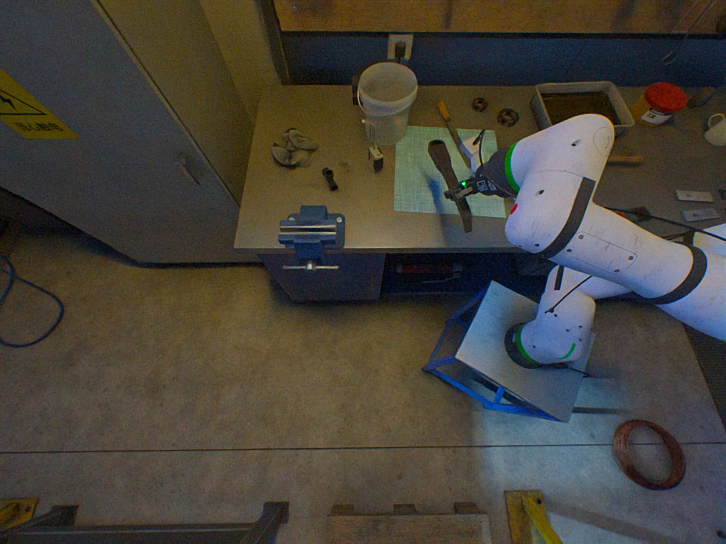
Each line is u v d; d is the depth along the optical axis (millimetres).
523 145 521
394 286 1585
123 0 630
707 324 443
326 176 978
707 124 1145
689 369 1629
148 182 1047
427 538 1233
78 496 1385
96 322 1685
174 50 799
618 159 1028
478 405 1549
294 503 1385
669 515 1386
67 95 736
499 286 1083
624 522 1374
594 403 1560
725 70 1310
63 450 1453
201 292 1758
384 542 1226
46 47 633
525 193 465
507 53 1234
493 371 974
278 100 1165
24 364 1597
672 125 1141
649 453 1478
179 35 821
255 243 934
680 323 1723
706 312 430
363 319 1710
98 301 1730
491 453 1470
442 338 1545
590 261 441
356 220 969
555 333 783
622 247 423
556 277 869
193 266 1818
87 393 1548
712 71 1313
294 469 1435
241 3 1065
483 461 1457
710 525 1373
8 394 1542
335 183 989
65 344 1638
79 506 1371
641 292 464
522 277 1613
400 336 1676
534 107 1131
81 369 1591
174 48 799
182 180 1039
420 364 1622
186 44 853
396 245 937
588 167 433
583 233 425
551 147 460
